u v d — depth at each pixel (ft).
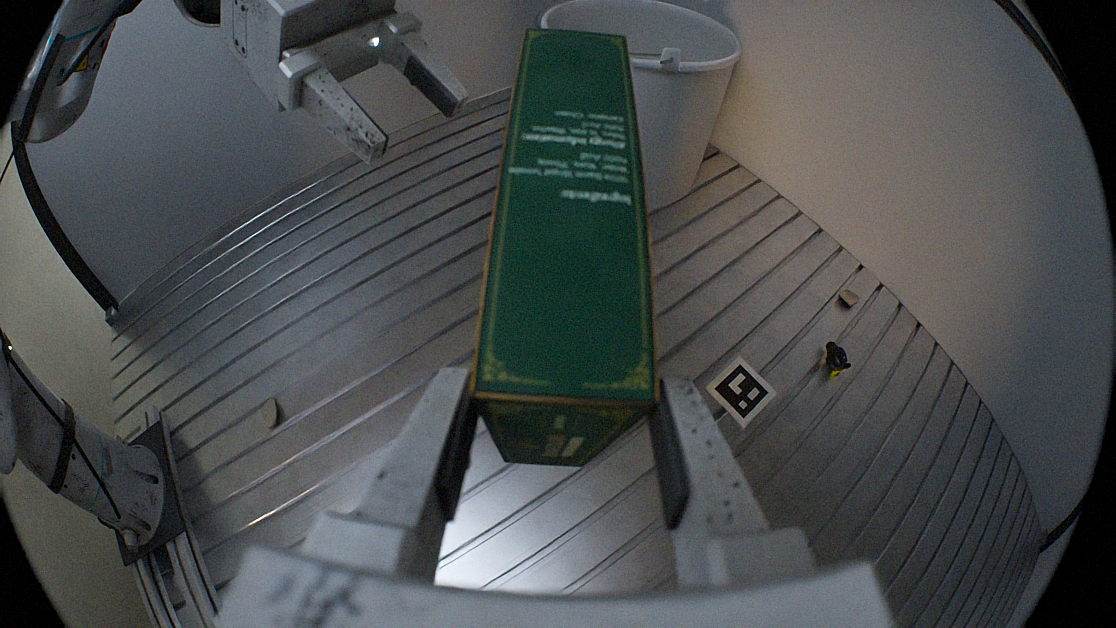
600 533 1.514
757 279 2.151
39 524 1.059
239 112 2.093
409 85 2.752
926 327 1.939
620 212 0.343
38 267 2.504
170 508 1.329
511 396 0.282
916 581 1.204
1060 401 0.975
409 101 2.847
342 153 2.807
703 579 0.172
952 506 1.366
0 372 0.361
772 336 1.962
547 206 0.343
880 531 1.389
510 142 0.371
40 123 0.331
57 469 0.720
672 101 1.801
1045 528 0.912
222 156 2.202
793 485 1.563
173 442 1.654
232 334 2.030
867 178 1.917
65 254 1.545
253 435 1.710
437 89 0.552
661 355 1.924
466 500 1.592
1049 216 0.885
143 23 1.198
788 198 2.492
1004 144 1.027
